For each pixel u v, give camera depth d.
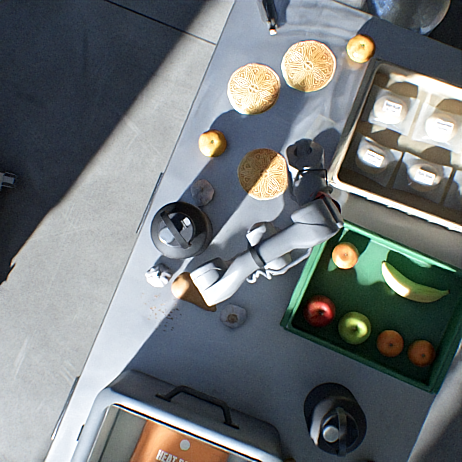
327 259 1.988
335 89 2.007
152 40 2.896
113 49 2.901
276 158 2.008
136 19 2.899
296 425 1.997
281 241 1.495
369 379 1.991
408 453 1.985
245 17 2.019
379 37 2.005
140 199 2.887
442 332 1.973
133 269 2.020
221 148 1.973
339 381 1.994
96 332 2.885
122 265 2.886
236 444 1.738
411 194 1.982
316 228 1.477
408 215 1.995
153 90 2.892
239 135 2.015
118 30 2.901
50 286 2.895
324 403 1.807
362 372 1.992
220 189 2.014
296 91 2.011
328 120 2.007
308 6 2.014
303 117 2.009
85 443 1.751
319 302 1.923
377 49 2.005
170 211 1.820
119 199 2.890
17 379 2.894
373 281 1.982
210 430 1.742
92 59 2.903
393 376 1.903
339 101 2.006
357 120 1.906
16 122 2.910
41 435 2.887
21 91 2.911
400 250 1.954
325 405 1.804
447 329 1.961
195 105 2.021
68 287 2.892
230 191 2.013
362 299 1.983
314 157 1.690
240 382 2.004
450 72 1.997
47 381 2.889
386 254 1.982
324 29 2.011
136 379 1.908
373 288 1.982
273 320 2.003
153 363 2.014
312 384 1.997
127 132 2.893
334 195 2.003
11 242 2.903
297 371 1.999
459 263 1.988
